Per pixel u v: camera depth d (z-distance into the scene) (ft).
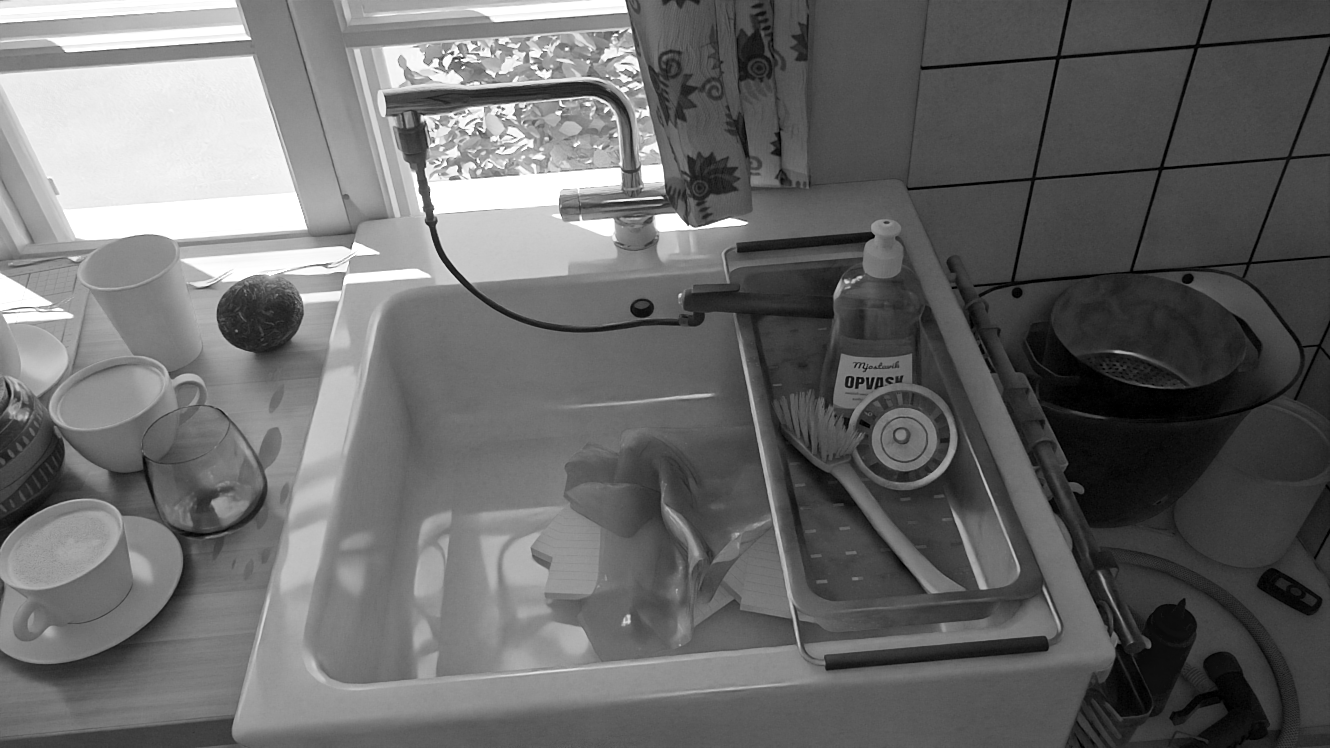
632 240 3.795
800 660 2.542
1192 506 5.120
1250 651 4.786
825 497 3.113
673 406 4.020
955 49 3.898
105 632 2.724
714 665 2.542
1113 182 4.319
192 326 3.499
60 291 3.848
